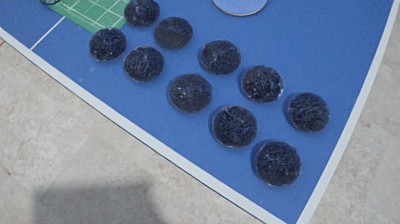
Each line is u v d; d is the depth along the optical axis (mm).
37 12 836
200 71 752
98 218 1324
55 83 1618
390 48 1775
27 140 1473
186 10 837
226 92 728
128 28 807
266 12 840
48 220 1308
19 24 817
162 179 1409
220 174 644
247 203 619
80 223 1311
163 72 749
